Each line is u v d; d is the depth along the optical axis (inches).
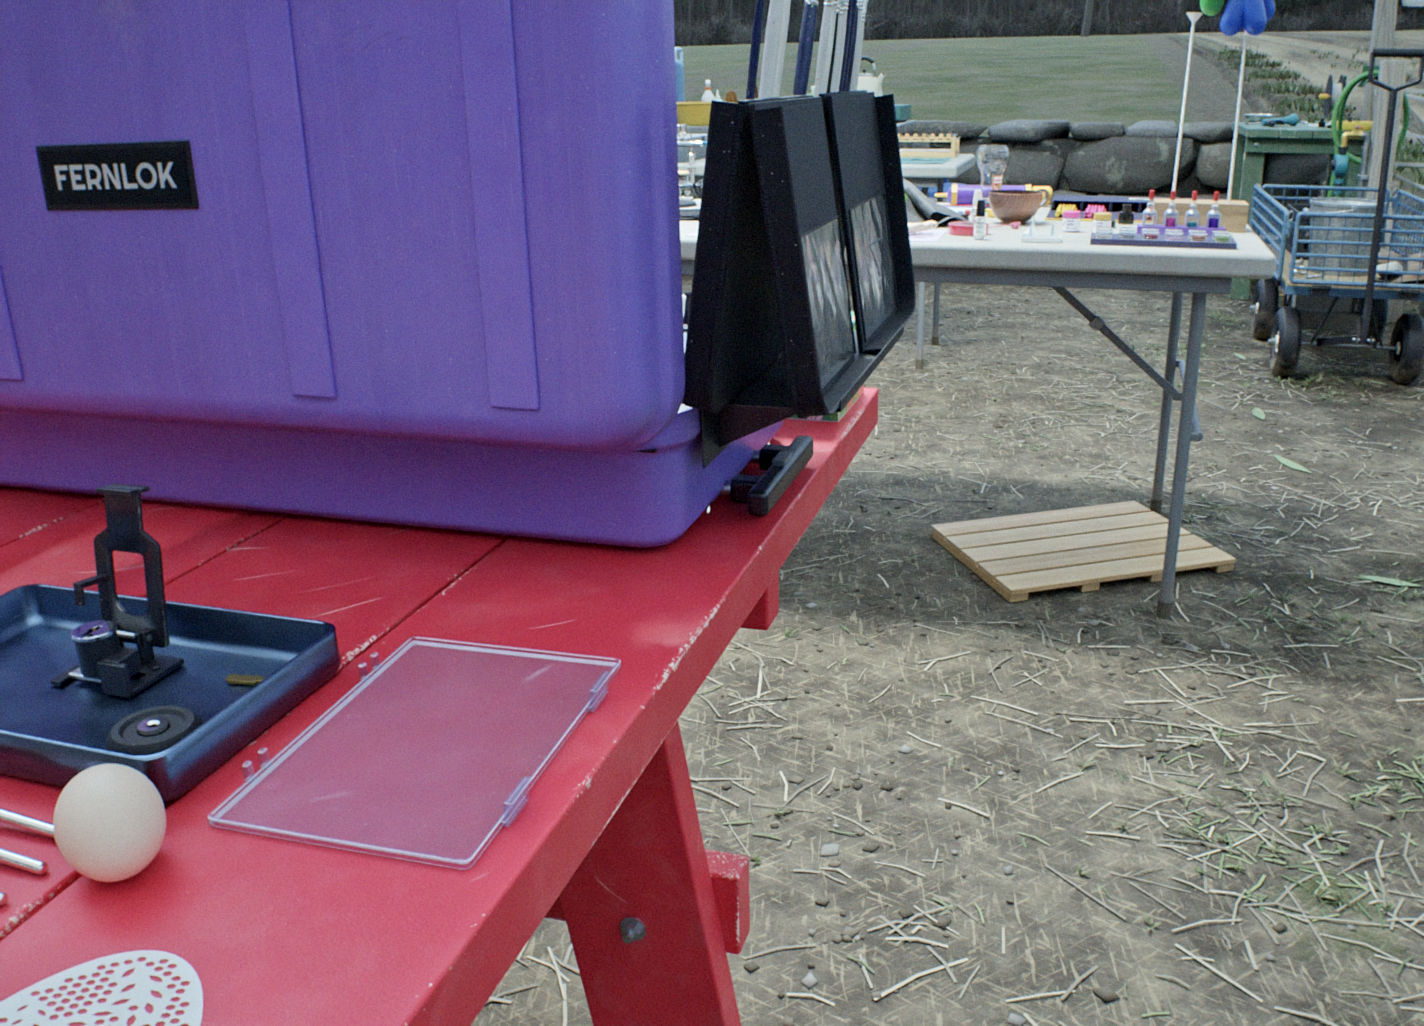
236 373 30.17
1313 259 164.66
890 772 75.09
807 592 101.22
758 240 30.41
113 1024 16.23
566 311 26.95
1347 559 105.53
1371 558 105.63
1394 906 61.51
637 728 24.36
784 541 35.16
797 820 70.47
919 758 76.54
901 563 106.73
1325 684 84.24
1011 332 198.45
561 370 27.50
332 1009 16.57
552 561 31.95
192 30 27.23
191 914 18.51
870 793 72.95
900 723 80.70
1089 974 57.71
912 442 140.99
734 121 26.83
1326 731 78.25
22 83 29.09
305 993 16.86
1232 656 88.65
